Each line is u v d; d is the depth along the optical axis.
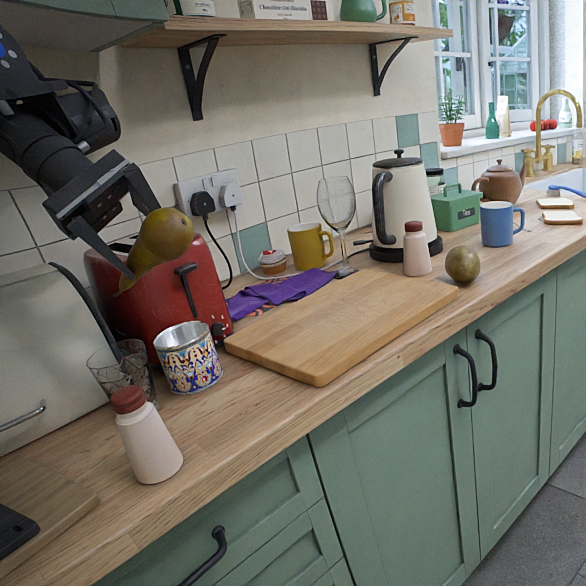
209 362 0.694
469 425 1.102
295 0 0.890
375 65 1.279
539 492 1.754
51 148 0.445
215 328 0.776
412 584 1.095
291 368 0.699
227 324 0.806
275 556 0.711
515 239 1.248
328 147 1.244
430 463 1.025
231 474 0.570
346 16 1.039
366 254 1.201
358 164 1.348
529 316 1.223
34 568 0.415
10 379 0.566
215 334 0.779
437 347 0.926
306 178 1.219
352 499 0.833
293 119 1.135
